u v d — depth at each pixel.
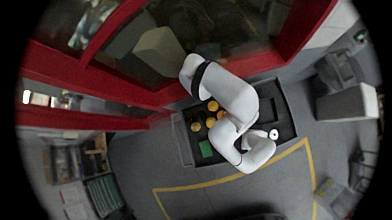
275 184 1.022
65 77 0.154
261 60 0.542
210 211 1.214
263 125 0.540
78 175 1.150
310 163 0.878
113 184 1.746
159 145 1.672
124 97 0.450
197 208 1.284
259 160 0.284
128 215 1.449
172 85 0.692
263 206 0.987
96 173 1.526
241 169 0.282
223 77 0.204
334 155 0.690
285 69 0.619
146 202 1.583
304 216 0.618
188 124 0.680
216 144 0.252
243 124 0.234
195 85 0.256
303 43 0.289
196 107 0.683
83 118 0.656
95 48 0.192
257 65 0.547
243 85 0.175
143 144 1.788
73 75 0.187
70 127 0.493
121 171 1.926
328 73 0.434
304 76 0.956
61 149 0.979
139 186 1.692
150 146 1.729
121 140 2.031
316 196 0.614
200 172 1.395
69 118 0.494
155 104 0.720
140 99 0.576
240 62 0.582
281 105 0.519
